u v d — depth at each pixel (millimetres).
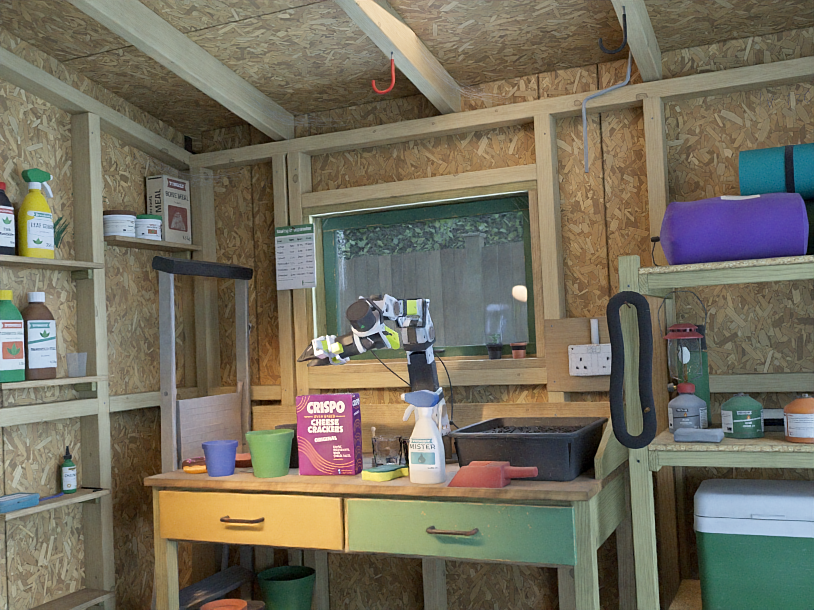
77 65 2657
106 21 2200
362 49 2506
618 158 2509
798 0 2191
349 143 2790
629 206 2494
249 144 3040
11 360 2294
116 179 2826
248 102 2721
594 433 2240
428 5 2266
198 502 2347
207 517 2334
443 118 2656
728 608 1986
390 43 2265
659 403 2335
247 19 2362
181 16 2358
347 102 2856
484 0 2235
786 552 1935
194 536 2351
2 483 2358
